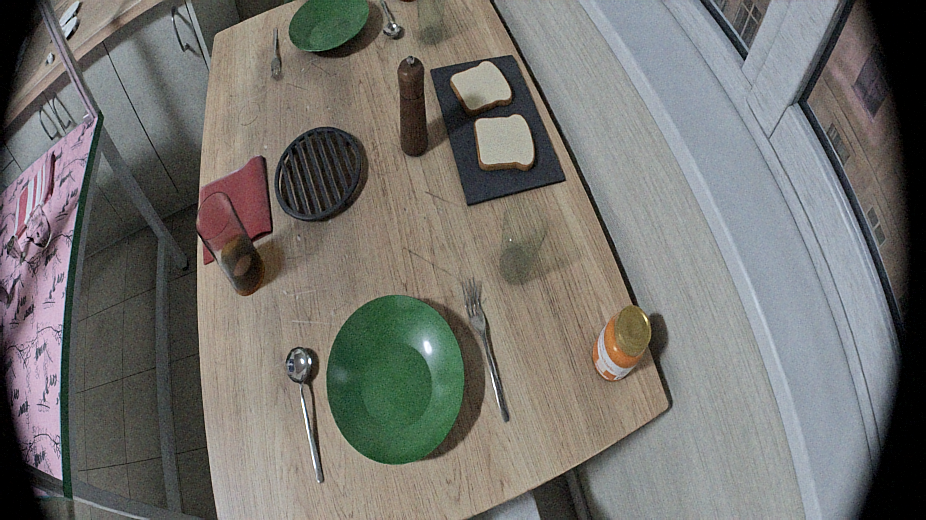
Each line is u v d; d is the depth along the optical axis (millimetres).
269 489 567
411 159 822
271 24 1011
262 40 983
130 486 1145
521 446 612
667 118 516
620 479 918
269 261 725
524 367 663
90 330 1385
